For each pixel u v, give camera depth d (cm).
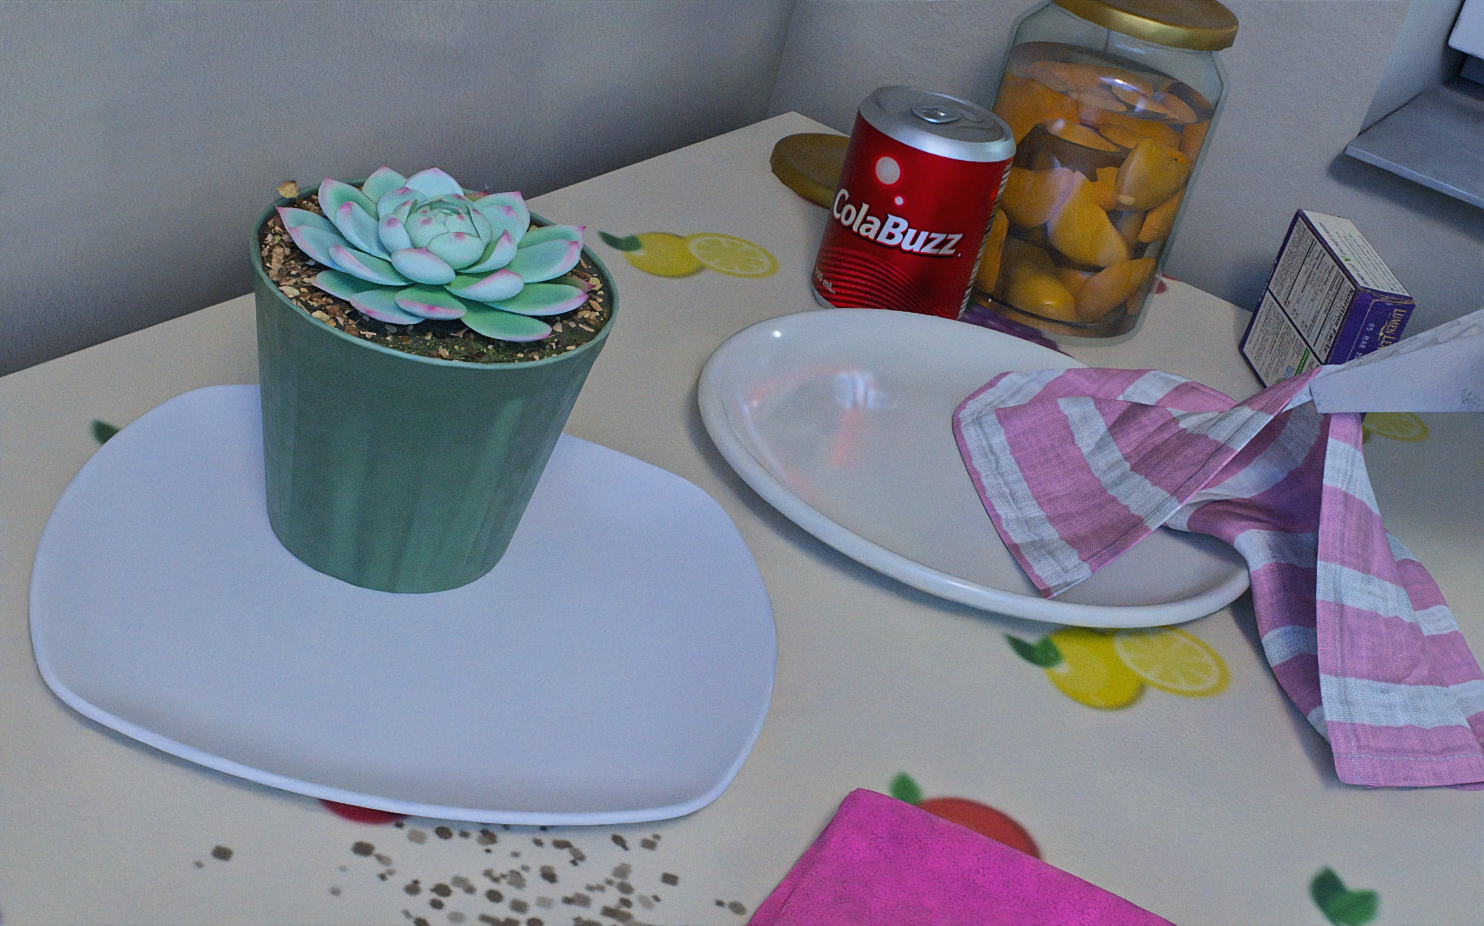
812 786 57.6
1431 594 72.9
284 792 51.9
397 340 55.4
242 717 53.2
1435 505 84.7
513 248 57.1
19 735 51.3
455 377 54.1
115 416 65.3
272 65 74.1
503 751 54.6
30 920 46.1
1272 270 92.0
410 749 53.7
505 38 86.2
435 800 51.1
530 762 54.5
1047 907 53.0
